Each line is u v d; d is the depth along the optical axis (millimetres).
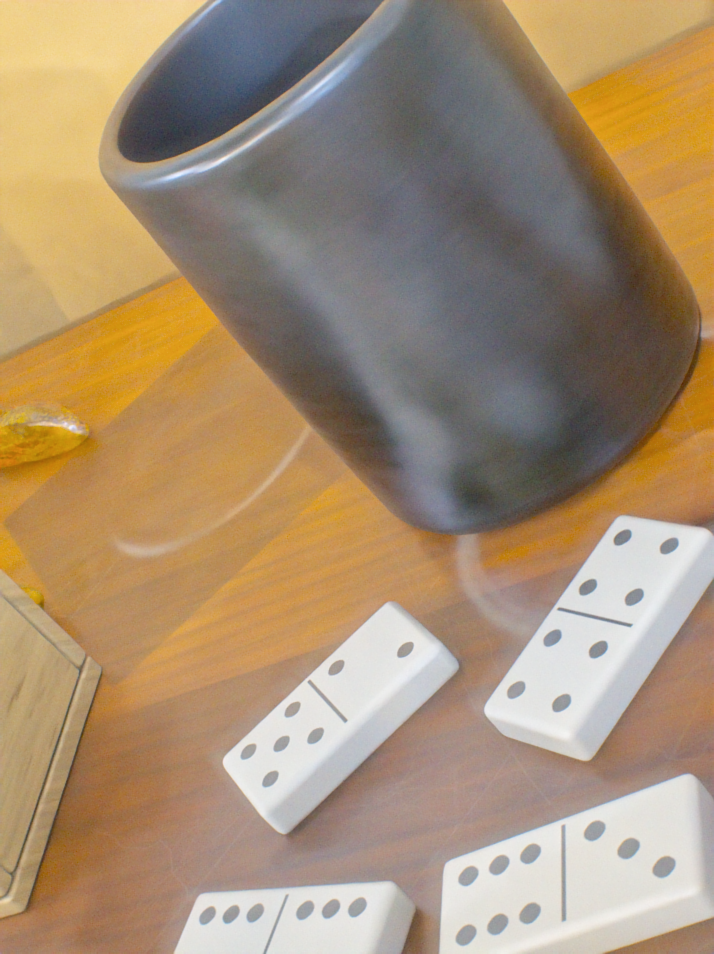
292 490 455
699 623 339
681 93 475
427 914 329
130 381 551
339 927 326
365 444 380
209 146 336
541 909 301
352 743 364
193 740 408
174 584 457
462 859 320
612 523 373
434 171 340
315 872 354
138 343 566
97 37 558
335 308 352
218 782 392
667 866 292
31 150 591
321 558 427
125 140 376
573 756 331
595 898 296
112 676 445
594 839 305
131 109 383
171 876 379
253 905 344
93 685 443
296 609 419
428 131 338
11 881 401
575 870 303
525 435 370
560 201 358
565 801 328
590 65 534
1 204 608
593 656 336
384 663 371
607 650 334
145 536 482
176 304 569
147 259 613
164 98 391
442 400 364
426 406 366
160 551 472
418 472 380
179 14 547
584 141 369
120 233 607
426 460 376
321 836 360
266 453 474
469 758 351
